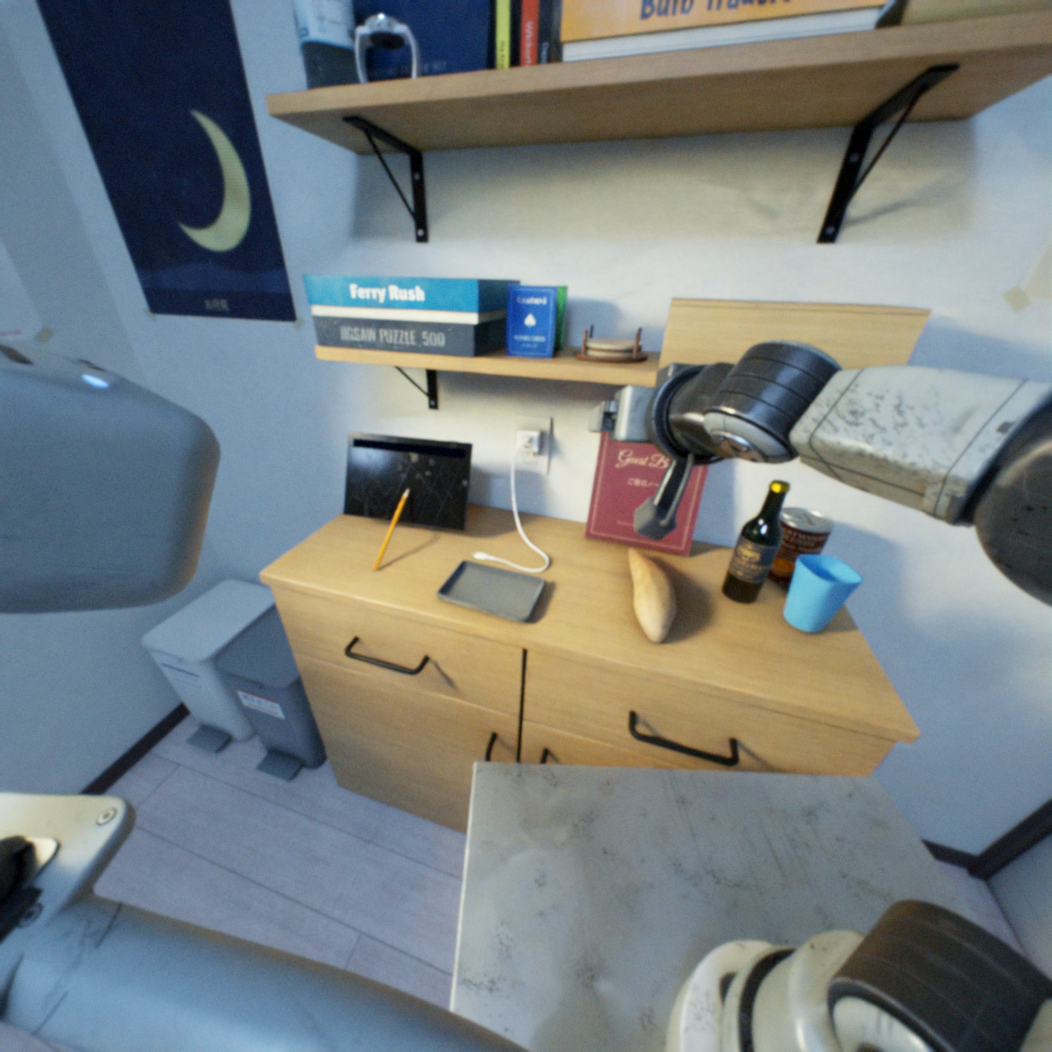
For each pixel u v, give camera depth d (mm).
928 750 888
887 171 514
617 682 568
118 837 137
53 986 107
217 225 801
